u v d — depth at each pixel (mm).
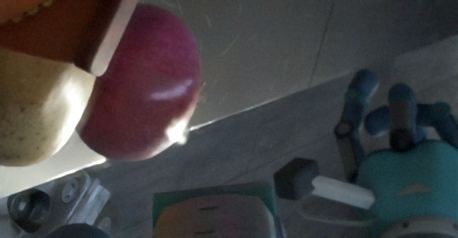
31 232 1335
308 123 3700
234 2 651
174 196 132
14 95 405
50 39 346
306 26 766
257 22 691
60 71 406
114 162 2627
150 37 479
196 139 2974
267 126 3385
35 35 349
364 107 728
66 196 1373
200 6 616
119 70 477
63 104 423
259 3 682
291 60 768
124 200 2757
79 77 419
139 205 2843
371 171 655
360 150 705
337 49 841
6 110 410
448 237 626
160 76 476
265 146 3442
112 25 337
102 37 336
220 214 115
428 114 695
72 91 421
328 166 4094
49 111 420
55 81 407
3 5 342
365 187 661
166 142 497
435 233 627
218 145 3120
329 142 3984
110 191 2672
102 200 1437
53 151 442
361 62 905
